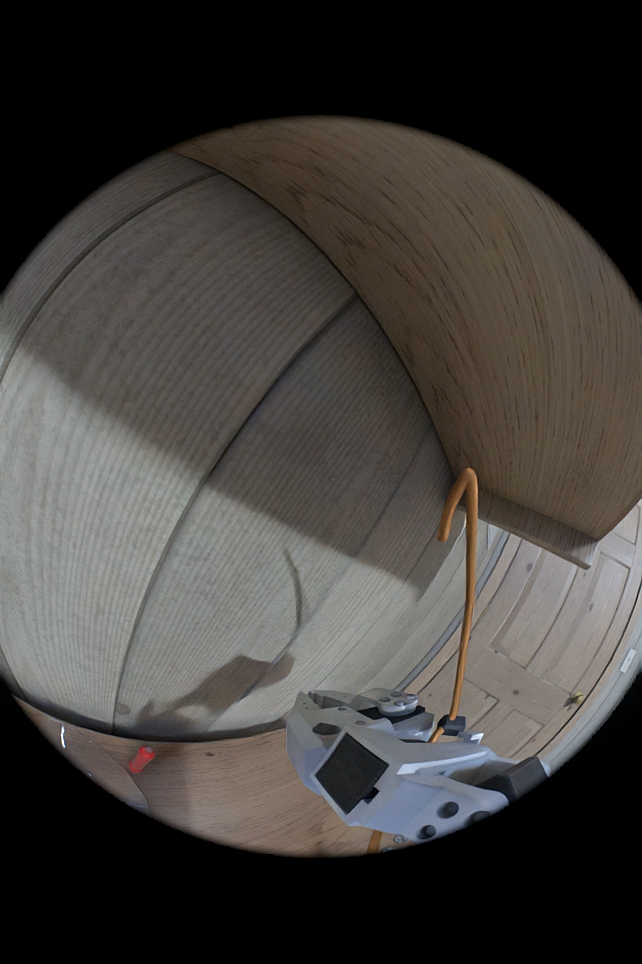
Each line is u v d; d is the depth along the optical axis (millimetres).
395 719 69
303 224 71
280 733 214
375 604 252
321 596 185
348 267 94
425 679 778
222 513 115
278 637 173
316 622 195
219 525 116
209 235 57
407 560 259
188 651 124
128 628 93
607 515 84
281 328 99
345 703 101
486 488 226
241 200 51
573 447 87
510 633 657
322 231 73
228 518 118
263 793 87
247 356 96
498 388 109
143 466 84
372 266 86
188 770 80
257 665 171
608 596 340
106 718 77
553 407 83
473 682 635
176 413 87
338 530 169
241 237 66
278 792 95
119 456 76
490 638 708
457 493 58
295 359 113
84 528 71
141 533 91
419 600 356
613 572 363
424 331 111
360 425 150
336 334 118
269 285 86
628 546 323
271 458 122
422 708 75
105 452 71
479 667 662
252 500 123
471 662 702
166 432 87
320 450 138
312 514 150
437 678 755
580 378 53
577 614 446
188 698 136
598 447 67
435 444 214
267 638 165
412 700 78
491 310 68
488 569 883
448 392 147
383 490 185
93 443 67
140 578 95
